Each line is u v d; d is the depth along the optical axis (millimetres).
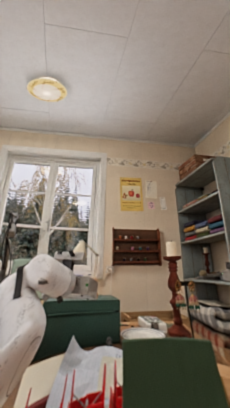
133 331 772
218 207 2557
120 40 1859
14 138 2916
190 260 2510
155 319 871
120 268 2380
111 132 3077
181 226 2701
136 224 2656
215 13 1664
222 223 2012
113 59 2023
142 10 1649
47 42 1879
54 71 2147
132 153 3116
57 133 3044
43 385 577
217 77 2208
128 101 2519
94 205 2790
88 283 618
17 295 504
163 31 1791
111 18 1700
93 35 1821
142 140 3231
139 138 3212
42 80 2122
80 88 2343
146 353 271
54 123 2891
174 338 283
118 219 2649
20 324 473
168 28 1769
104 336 734
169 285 880
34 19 1708
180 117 2774
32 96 2451
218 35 1819
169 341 280
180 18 1700
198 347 287
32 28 1771
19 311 486
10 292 513
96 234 2588
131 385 260
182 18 1700
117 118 2798
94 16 1688
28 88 2217
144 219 2702
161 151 3217
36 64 2076
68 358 627
